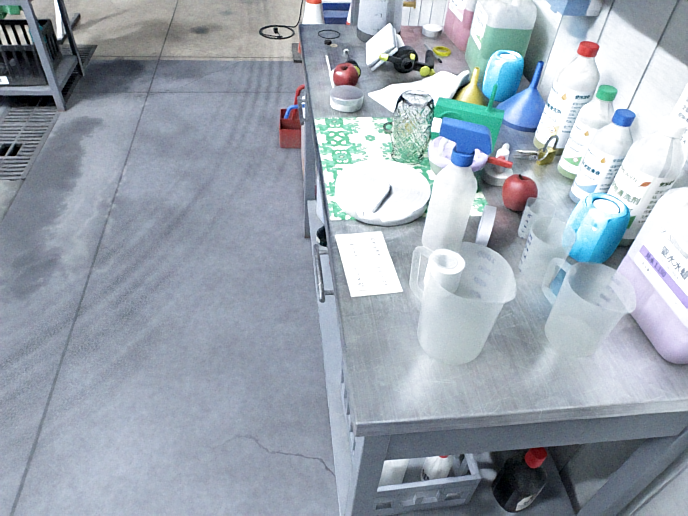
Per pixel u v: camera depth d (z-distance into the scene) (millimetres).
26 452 1502
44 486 1437
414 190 1015
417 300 844
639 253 811
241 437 1571
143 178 2471
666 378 762
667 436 904
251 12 4102
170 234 2201
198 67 3352
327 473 1507
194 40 3653
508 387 735
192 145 2697
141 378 1697
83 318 1858
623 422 822
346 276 872
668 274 757
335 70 1319
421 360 760
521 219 1011
